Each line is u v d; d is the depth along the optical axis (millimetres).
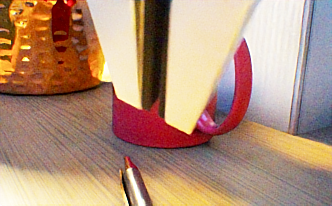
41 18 354
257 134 294
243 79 218
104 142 261
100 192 190
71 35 375
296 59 286
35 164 220
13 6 345
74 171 213
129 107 256
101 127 294
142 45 58
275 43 300
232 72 342
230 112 225
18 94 386
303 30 278
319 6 280
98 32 58
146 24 53
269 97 310
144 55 59
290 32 288
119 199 183
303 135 297
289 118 296
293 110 293
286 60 293
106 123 305
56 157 231
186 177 211
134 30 53
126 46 57
